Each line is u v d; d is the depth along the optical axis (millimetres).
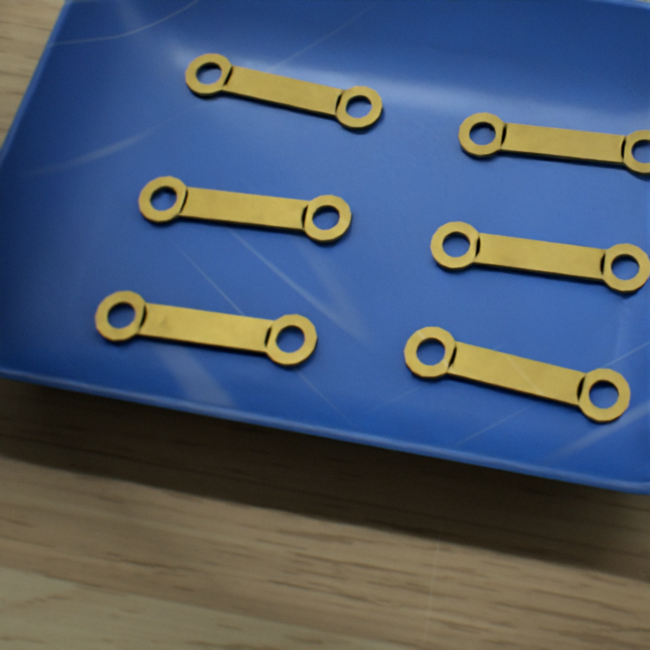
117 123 442
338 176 433
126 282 417
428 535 381
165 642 368
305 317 410
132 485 389
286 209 425
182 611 372
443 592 373
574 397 394
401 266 418
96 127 438
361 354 404
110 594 374
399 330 407
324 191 431
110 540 381
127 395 376
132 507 386
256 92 447
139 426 398
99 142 437
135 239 424
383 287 414
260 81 449
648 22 438
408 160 436
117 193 432
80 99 438
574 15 441
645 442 383
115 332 406
